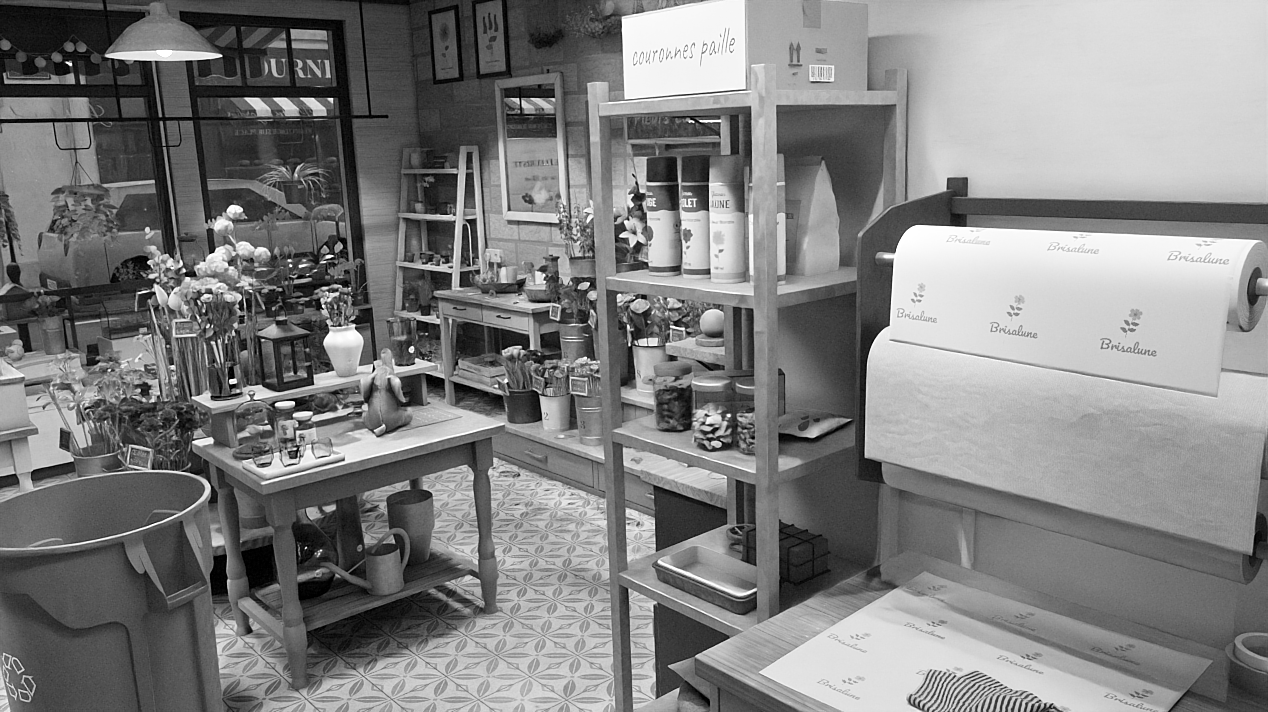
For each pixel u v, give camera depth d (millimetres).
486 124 6718
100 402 3972
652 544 4389
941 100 1856
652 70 1875
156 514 3106
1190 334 1297
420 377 3914
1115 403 1380
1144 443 1356
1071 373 1423
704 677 1628
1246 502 1270
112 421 4005
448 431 3572
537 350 5542
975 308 1520
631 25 1901
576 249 6203
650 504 4700
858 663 1596
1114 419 1382
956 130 1843
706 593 1997
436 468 3560
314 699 3240
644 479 2738
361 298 6717
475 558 4308
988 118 1792
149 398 4550
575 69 5926
